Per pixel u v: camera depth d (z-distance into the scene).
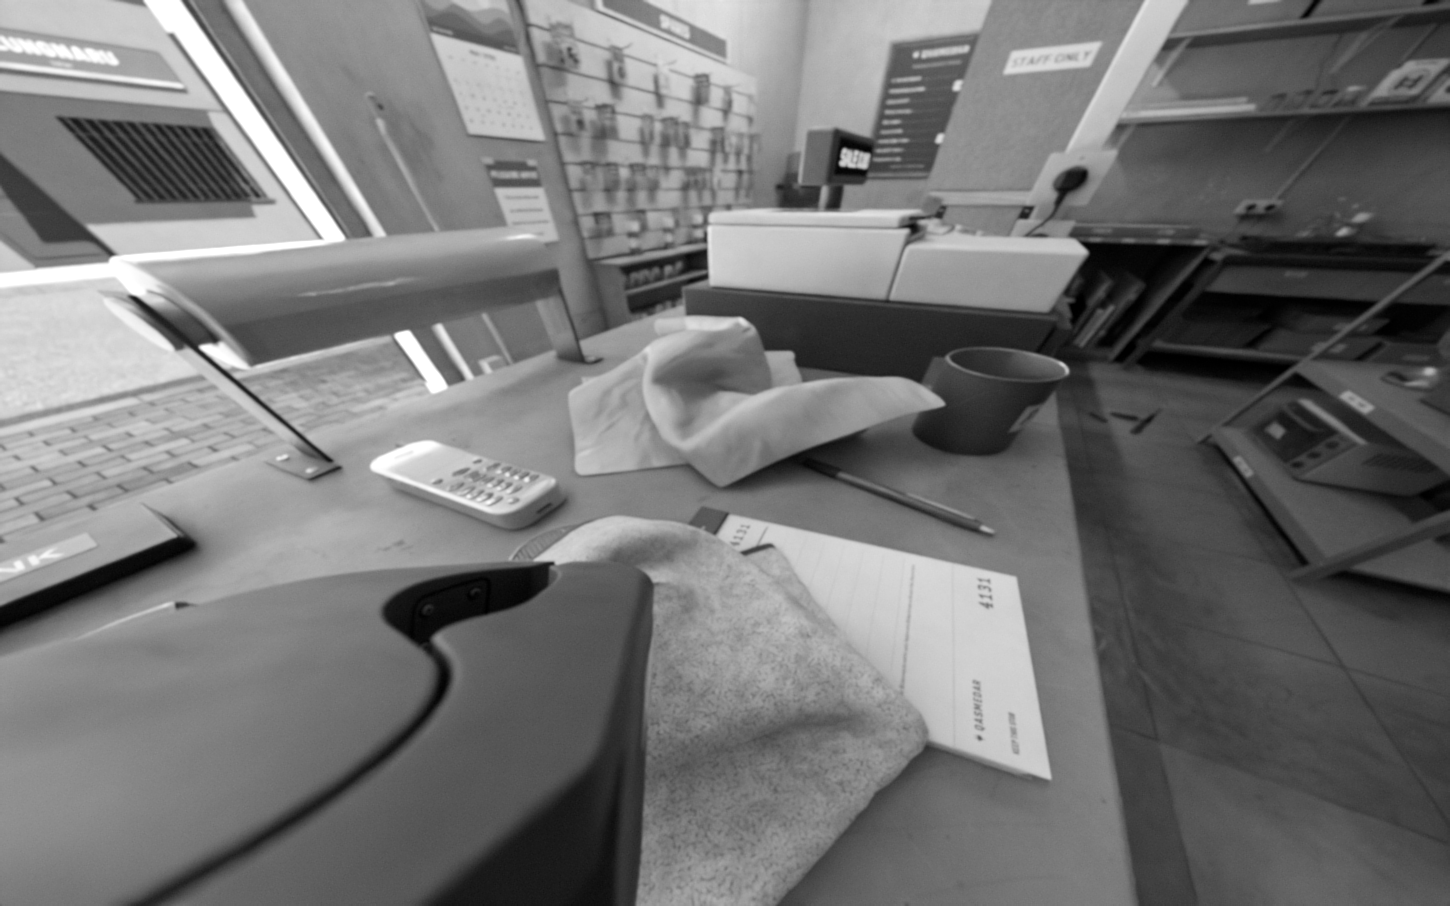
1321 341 2.066
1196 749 0.814
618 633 0.052
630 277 1.907
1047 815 0.134
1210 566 1.203
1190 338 2.275
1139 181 2.342
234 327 0.225
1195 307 2.425
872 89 2.500
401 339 1.557
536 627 0.053
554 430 0.352
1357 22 1.668
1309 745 0.818
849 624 0.183
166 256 0.215
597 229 1.703
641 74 1.605
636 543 0.171
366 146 1.048
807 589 0.197
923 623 0.184
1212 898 0.644
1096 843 0.128
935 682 0.162
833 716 0.137
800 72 2.554
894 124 2.567
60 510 1.464
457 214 1.285
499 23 1.172
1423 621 1.047
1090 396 2.180
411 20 1.023
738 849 0.121
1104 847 0.127
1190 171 2.240
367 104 1.019
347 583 0.072
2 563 0.211
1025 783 0.141
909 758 0.136
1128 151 2.276
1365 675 0.934
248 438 1.883
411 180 1.111
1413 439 1.034
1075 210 2.536
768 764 0.142
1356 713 0.867
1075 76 1.114
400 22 1.009
